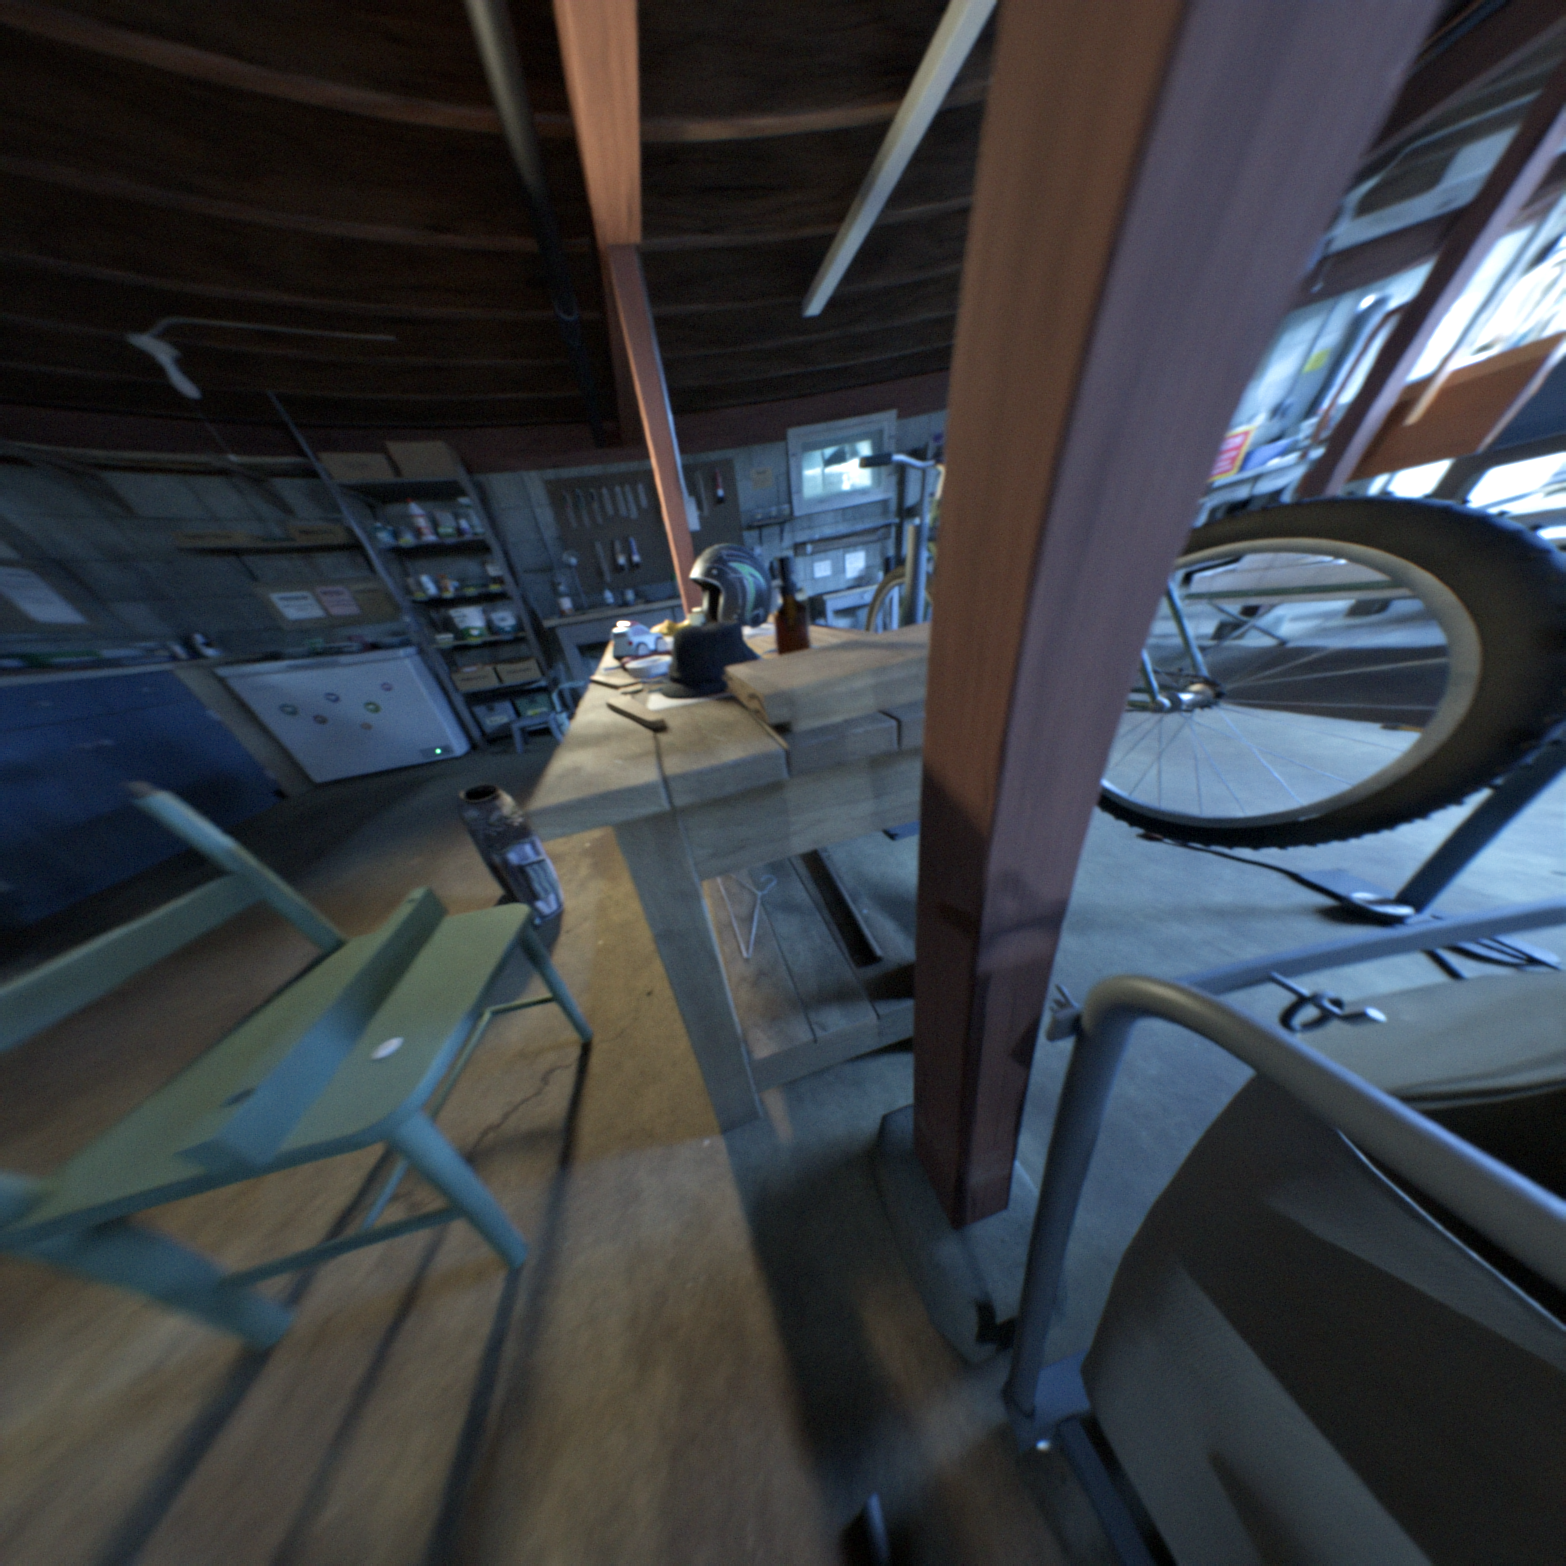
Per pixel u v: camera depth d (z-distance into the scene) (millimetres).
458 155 1633
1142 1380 427
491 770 3070
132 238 1846
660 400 1694
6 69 1498
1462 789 713
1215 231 192
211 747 2771
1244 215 193
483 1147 926
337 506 3120
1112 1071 249
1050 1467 578
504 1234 734
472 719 3459
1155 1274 362
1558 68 2171
